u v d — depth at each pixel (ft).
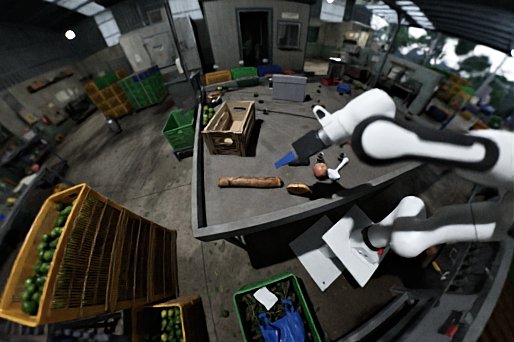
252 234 3.774
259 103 4.066
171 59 13.372
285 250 3.447
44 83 6.569
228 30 9.783
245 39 19.545
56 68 8.023
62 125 9.793
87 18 8.204
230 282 2.948
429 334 0.752
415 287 1.849
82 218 1.205
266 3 8.534
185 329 1.657
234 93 4.768
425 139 0.448
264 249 3.492
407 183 4.494
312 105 3.942
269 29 10.578
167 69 14.093
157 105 10.829
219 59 11.698
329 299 2.539
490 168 0.254
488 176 0.287
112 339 1.339
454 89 12.434
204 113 3.564
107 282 1.216
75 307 0.652
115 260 1.508
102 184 5.033
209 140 2.331
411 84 5.573
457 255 1.607
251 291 2.356
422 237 0.818
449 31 10.035
